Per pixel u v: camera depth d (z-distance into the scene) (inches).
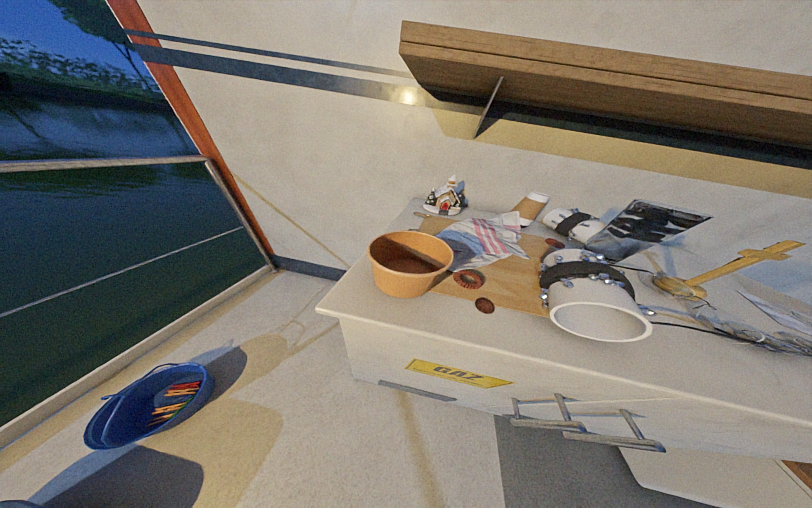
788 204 15.43
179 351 24.31
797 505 12.62
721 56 10.95
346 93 15.62
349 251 31.25
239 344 26.11
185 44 15.31
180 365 20.57
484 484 18.47
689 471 16.97
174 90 18.06
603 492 19.18
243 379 22.79
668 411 8.96
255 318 29.75
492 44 8.80
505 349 6.34
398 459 19.04
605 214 18.84
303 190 23.84
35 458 15.97
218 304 30.26
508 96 13.47
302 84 15.74
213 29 14.31
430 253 8.88
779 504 13.13
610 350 6.96
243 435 18.87
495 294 8.65
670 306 10.05
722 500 15.08
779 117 9.36
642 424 11.86
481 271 10.13
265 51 14.65
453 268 9.67
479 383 12.08
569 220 15.80
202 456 17.37
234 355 24.86
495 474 19.15
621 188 16.89
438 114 15.50
